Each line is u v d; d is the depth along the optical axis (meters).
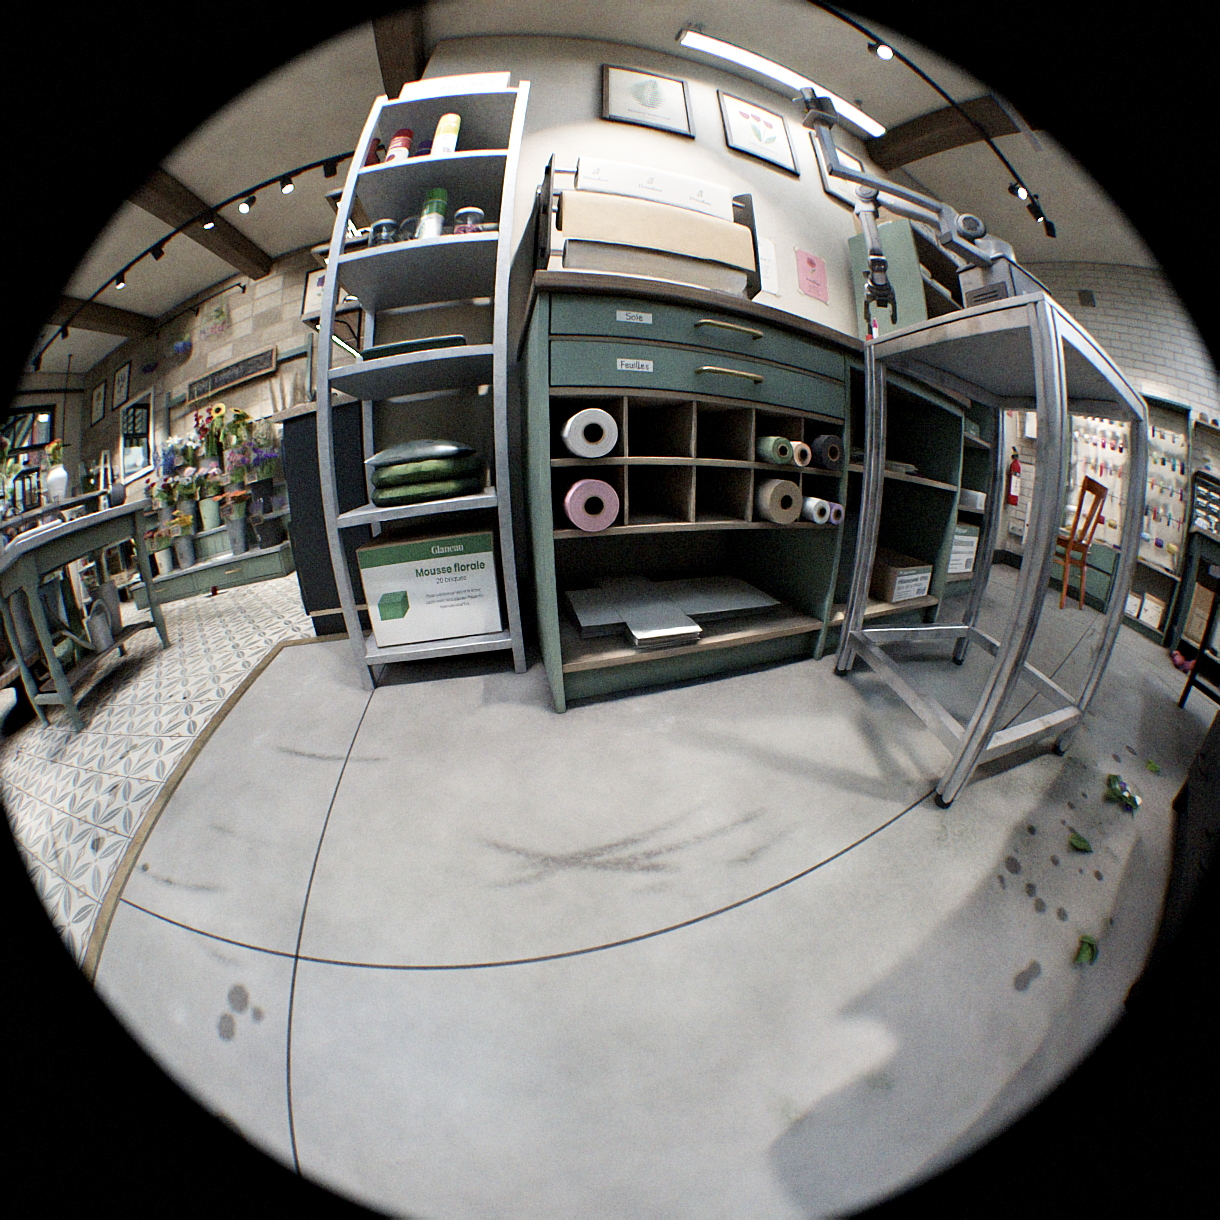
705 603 1.055
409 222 0.627
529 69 0.438
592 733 0.809
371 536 1.200
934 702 0.605
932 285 0.899
